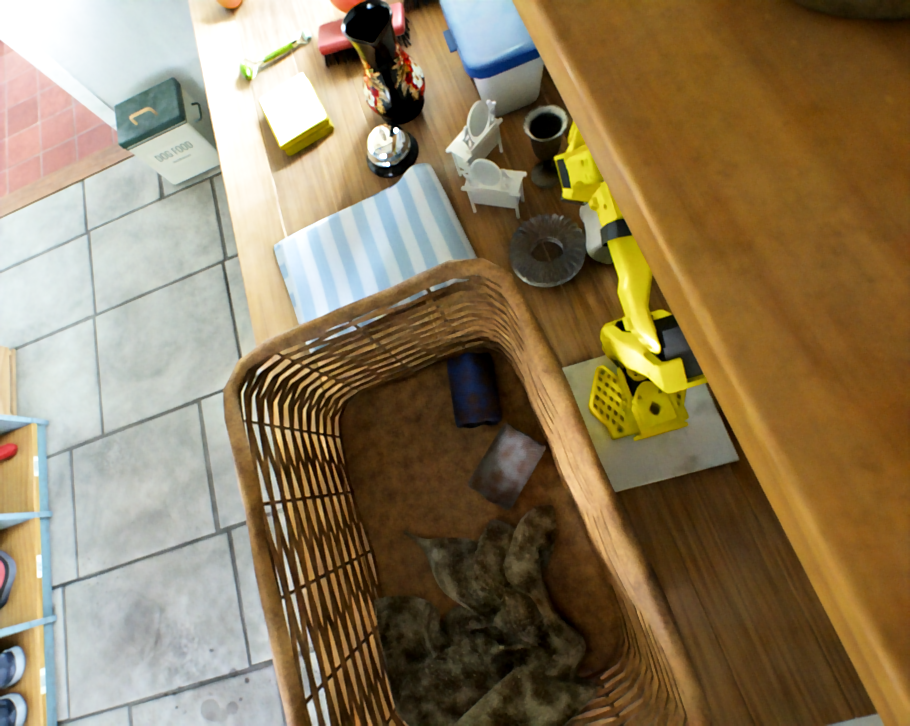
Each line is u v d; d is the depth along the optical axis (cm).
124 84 188.2
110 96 190.8
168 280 194.7
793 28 15.3
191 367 181.1
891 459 11.8
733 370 13.2
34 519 172.1
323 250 71.7
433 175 69.5
